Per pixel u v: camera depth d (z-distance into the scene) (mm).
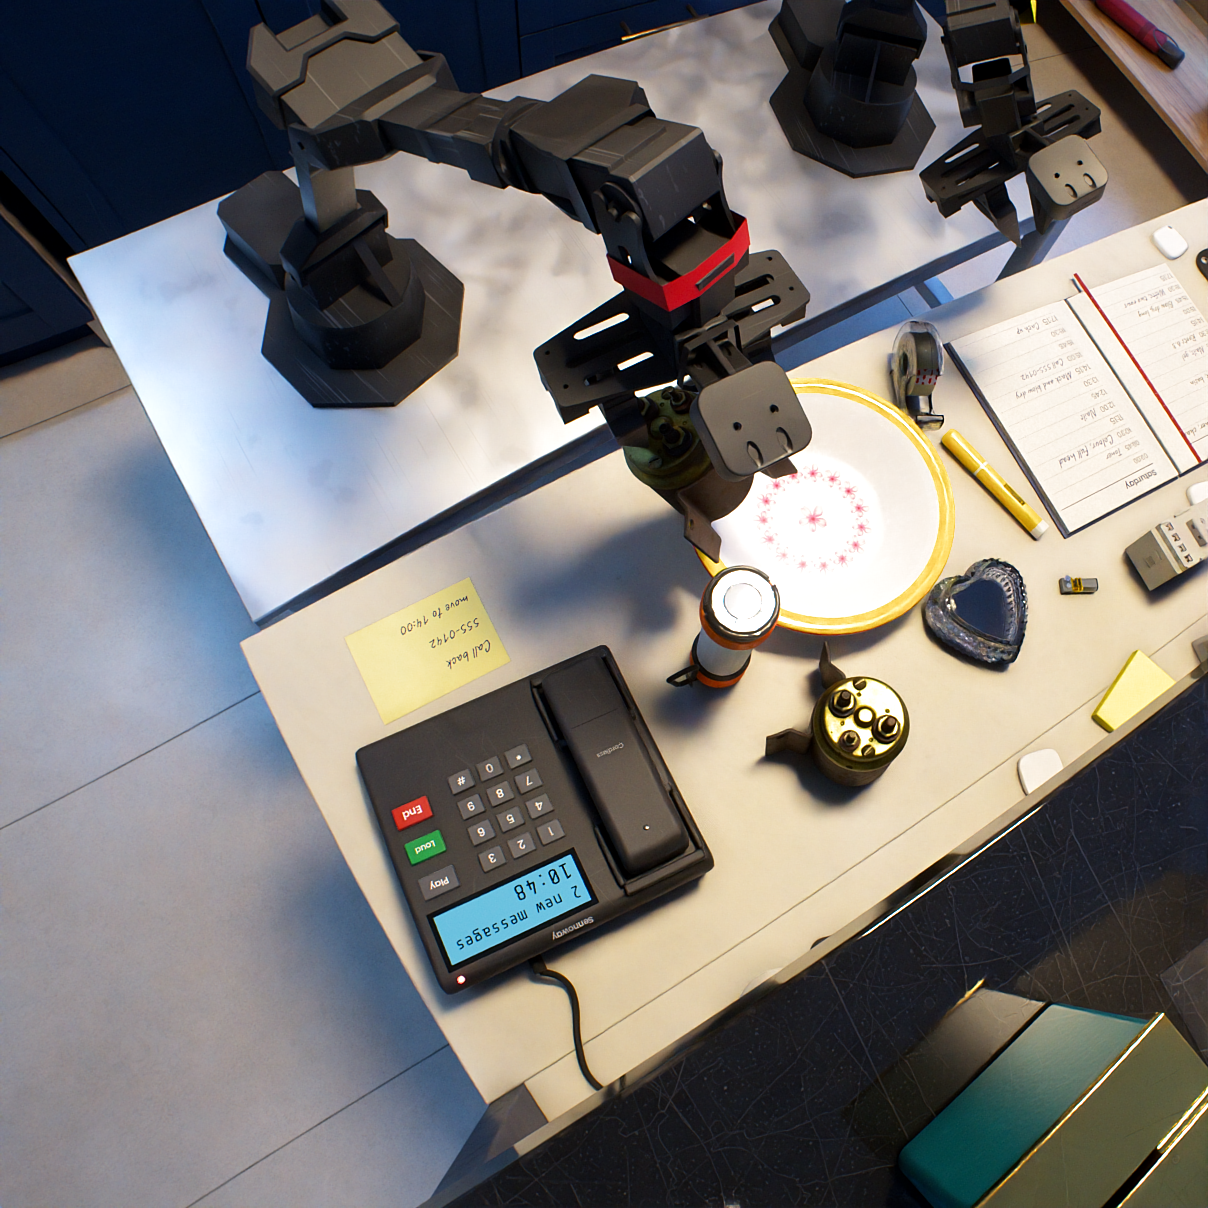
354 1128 1165
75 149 1076
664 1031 640
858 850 716
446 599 690
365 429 874
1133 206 2063
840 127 1100
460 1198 316
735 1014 368
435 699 667
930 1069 376
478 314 941
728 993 660
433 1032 1233
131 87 1053
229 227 844
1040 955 403
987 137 702
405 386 889
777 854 699
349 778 634
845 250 1083
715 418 438
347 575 850
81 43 981
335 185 681
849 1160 357
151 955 1158
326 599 665
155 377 831
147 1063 1118
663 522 753
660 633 726
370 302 829
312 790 624
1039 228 800
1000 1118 329
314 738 635
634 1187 333
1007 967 397
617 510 746
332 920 1240
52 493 1295
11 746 1183
